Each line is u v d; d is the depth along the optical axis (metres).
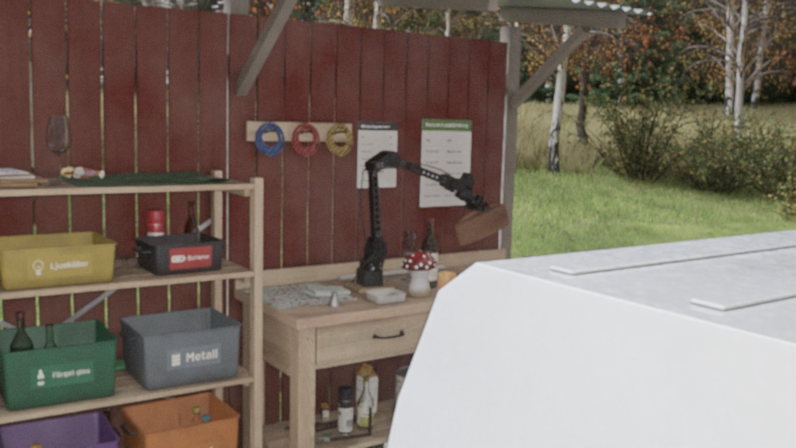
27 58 2.748
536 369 1.311
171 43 3.031
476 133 3.942
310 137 3.401
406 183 3.739
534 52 13.188
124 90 2.953
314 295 3.186
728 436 1.018
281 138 3.276
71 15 2.813
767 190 13.986
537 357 1.314
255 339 2.904
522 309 1.362
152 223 2.948
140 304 3.091
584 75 14.991
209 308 3.124
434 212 3.855
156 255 2.716
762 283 1.355
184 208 3.144
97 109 2.906
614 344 1.193
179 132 3.093
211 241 2.943
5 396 2.492
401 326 3.144
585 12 3.609
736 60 16.056
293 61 3.332
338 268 3.560
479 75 3.907
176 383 2.781
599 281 1.336
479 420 1.396
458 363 1.469
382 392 3.813
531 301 1.349
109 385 2.653
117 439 2.699
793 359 0.968
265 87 3.275
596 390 1.204
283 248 3.418
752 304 1.178
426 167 3.789
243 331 3.323
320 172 3.472
